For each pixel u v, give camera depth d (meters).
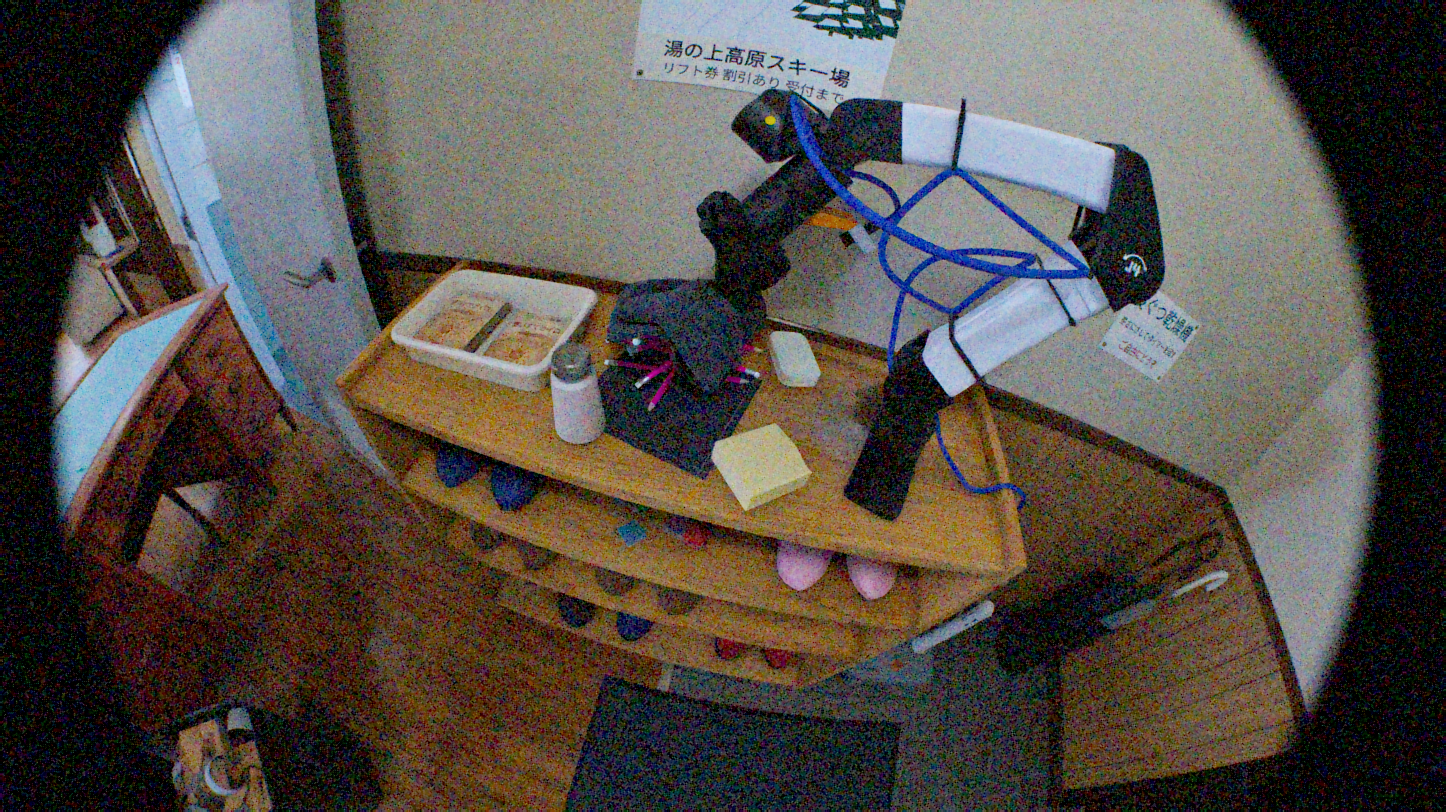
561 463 0.441
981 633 1.237
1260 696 0.292
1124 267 0.215
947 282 0.534
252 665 0.670
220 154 0.386
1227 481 0.590
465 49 0.377
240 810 0.220
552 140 0.488
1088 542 0.888
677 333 0.419
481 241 0.628
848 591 0.618
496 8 0.332
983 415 0.577
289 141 0.330
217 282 0.892
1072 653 1.038
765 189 0.369
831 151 0.310
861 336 0.635
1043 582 1.080
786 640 0.760
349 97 0.412
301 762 0.403
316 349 0.765
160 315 0.613
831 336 0.639
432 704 0.848
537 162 0.515
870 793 0.853
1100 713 0.778
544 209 0.573
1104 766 0.642
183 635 0.426
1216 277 0.338
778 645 0.751
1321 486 0.295
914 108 0.255
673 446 0.477
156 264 0.855
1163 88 0.215
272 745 0.355
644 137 0.475
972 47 0.296
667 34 0.364
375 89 0.409
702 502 0.437
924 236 0.496
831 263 0.561
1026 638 1.055
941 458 0.529
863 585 0.604
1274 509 0.423
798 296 0.610
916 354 0.402
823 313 0.622
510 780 0.765
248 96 0.274
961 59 0.312
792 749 0.949
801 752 0.943
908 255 0.523
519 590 1.102
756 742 0.957
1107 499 0.754
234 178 0.428
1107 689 0.801
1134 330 0.467
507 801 0.720
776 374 0.585
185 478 0.775
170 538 0.757
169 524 0.787
